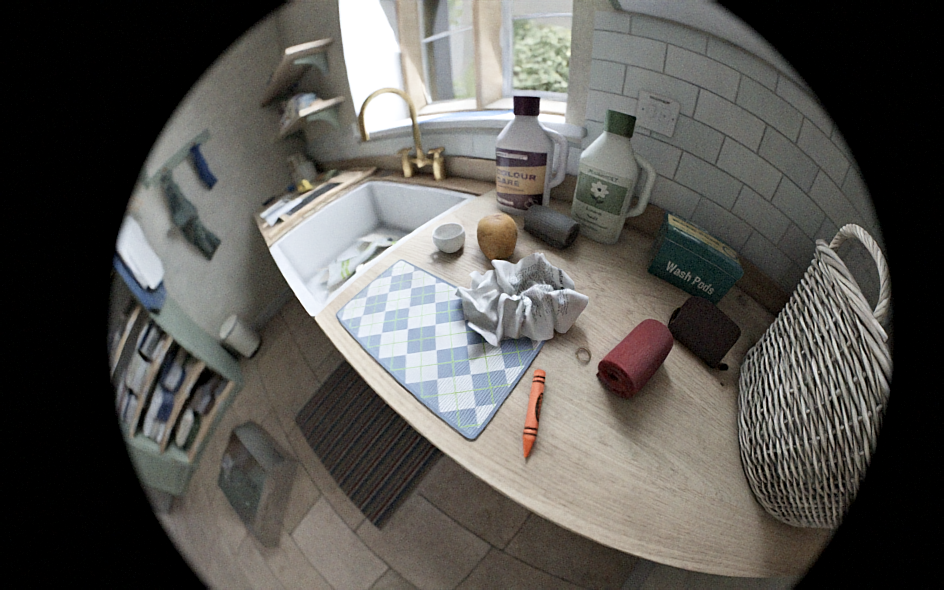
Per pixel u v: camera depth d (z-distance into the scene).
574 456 0.218
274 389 1.125
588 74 0.268
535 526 0.792
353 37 0.292
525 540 0.752
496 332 0.306
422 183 0.659
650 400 0.248
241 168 0.682
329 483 0.844
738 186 0.249
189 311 0.685
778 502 0.095
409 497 0.861
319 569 0.515
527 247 0.419
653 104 0.244
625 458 0.211
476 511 0.839
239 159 0.623
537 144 0.344
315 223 0.654
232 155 0.550
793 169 0.119
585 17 0.145
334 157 0.953
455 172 0.662
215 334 0.979
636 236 0.460
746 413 0.198
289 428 0.987
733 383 0.247
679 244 0.304
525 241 0.431
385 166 0.802
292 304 1.592
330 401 1.112
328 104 0.527
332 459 0.918
